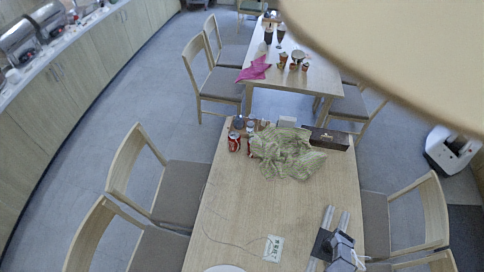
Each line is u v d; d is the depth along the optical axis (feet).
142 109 7.467
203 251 2.657
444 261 2.325
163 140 6.647
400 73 0.352
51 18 5.107
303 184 3.312
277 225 2.909
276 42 6.029
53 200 5.127
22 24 4.267
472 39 0.231
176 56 9.642
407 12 0.280
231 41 10.579
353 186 3.293
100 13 6.715
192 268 2.511
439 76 0.303
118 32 7.802
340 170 3.477
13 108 4.081
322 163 3.454
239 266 2.556
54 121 5.586
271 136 3.656
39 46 5.395
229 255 2.640
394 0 0.286
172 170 4.412
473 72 0.261
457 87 0.295
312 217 2.983
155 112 7.386
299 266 2.559
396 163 6.320
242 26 11.753
